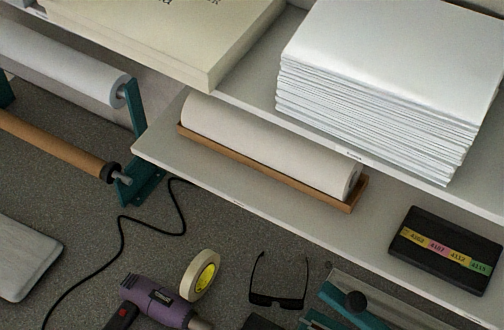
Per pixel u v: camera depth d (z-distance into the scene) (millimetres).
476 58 1090
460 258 1415
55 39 1921
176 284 1776
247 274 1798
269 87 1244
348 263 1826
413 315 1743
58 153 1885
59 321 1708
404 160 1135
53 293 1751
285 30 1331
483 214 1115
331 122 1163
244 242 1853
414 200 1500
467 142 1053
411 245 1431
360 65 1074
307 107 1167
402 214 1478
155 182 1950
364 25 1126
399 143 1115
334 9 1146
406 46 1101
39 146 1908
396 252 1402
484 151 1175
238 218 1896
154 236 1855
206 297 1757
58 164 1982
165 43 1211
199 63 1186
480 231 1460
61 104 2112
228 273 1798
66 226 1865
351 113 1116
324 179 1432
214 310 1737
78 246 1831
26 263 1737
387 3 1159
